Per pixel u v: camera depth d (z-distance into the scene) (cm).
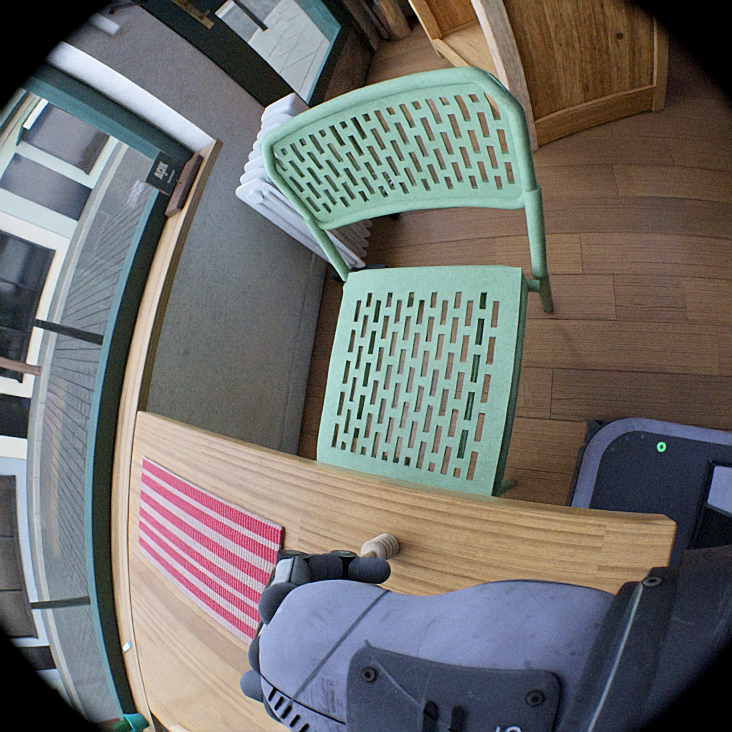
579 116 84.5
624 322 79.1
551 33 56.9
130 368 76.0
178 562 37.0
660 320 73.7
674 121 72.7
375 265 116.1
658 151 76.6
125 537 66.0
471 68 27.9
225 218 91.7
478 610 5.2
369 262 125.5
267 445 112.8
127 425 71.8
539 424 86.6
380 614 5.9
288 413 120.1
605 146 86.9
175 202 78.9
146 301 78.3
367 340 65.6
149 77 59.0
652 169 77.7
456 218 110.9
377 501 25.9
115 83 53.9
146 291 79.8
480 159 40.6
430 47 137.4
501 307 53.7
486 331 54.4
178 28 59.0
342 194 55.4
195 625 34.3
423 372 106.6
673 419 68.1
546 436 85.0
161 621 38.5
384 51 155.3
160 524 40.2
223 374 96.0
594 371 81.5
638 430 54.7
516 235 99.2
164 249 79.5
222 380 95.8
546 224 94.7
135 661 60.2
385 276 66.1
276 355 115.4
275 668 5.9
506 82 73.7
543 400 87.2
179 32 60.0
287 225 91.7
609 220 84.5
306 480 29.6
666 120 74.5
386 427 60.3
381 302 65.5
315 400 125.3
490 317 54.4
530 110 83.2
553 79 72.5
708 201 66.9
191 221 79.8
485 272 56.0
